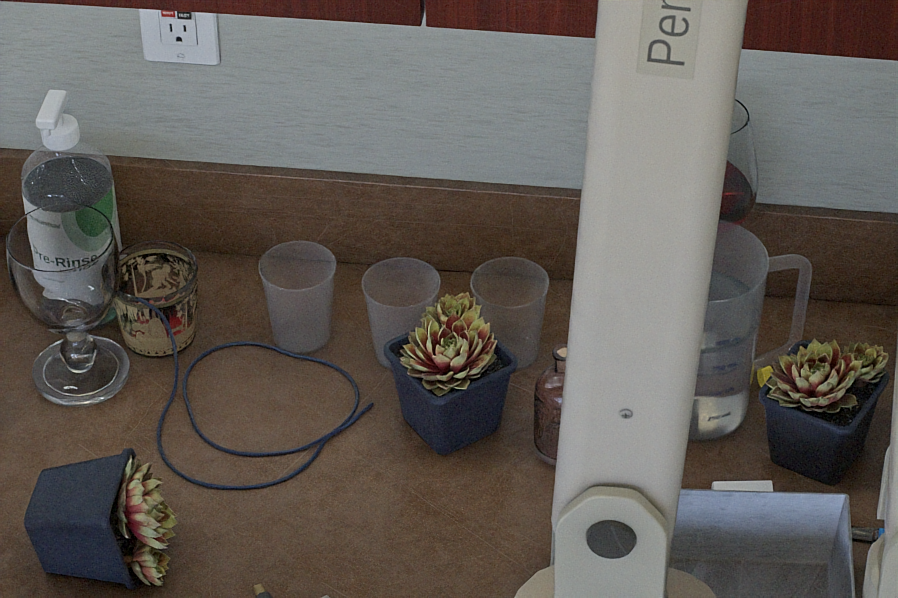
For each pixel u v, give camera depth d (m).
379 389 2.267
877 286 2.328
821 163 2.263
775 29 1.778
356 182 2.332
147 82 2.306
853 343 2.304
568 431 1.139
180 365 2.295
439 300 2.200
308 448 2.212
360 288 2.371
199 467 2.196
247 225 2.383
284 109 2.306
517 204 2.323
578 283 1.084
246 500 2.166
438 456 2.203
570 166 2.304
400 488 2.174
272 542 2.128
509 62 2.237
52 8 2.265
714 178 1.034
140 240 2.414
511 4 1.795
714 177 1.034
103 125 2.346
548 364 2.289
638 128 1.017
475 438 2.212
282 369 2.289
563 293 2.362
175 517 2.151
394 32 2.233
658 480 1.147
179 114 2.326
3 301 2.364
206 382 2.277
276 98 2.299
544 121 2.275
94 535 2.048
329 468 2.193
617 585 1.181
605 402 1.118
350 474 2.188
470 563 2.107
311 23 2.238
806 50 1.786
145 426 2.236
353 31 2.238
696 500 2.068
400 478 2.183
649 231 1.051
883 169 2.258
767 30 1.780
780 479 2.175
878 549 1.202
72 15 2.267
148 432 2.230
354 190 2.338
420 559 2.111
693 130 1.014
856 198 2.283
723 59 0.992
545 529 2.135
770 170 2.276
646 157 1.026
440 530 2.136
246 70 2.282
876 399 2.136
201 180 2.355
